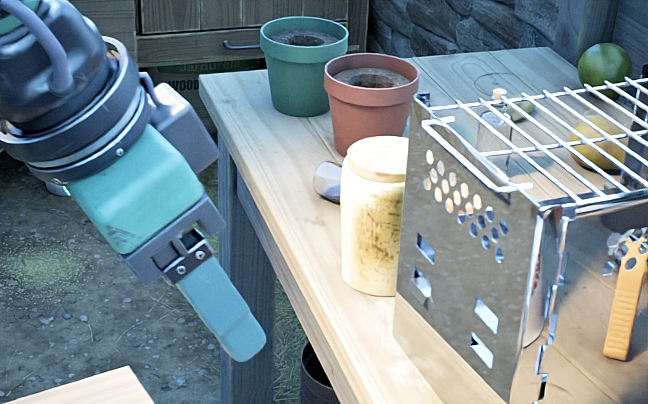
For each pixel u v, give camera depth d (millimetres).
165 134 506
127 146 481
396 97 1216
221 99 1412
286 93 1356
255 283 1584
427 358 901
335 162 1266
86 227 2800
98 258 2672
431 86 1477
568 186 1235
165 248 491
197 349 2363
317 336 1174
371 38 2929
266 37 1332
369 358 940
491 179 756
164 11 2603
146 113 491
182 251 491
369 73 1284
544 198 1208
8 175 3033
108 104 465
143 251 480
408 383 912
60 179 482
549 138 1346
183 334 2410
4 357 2312
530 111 1395
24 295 2518
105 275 2607
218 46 2688
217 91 1434
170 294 2547
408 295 917
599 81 1423
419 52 2572
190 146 516
